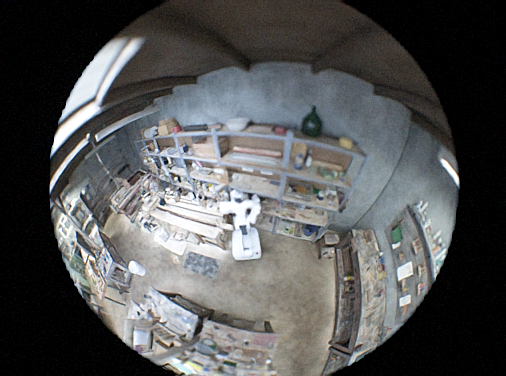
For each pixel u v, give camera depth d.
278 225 2.584
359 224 1.874
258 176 2.169
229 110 1.565
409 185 0.655
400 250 0.567
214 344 0.372
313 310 1.118
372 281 0.718
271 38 0.362
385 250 0.904
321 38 0.226
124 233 2.111
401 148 0.752
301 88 1.054
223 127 1.624
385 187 1.231
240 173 2.263
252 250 1.900
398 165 0.895
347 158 1.339
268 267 1.955
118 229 2.142
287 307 1.275
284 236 2.477
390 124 0.709
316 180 1.326
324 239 1.911
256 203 1.563
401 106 0.418
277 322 1.046
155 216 1.929
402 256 0.476
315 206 1.588
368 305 0.441
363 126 0.984
